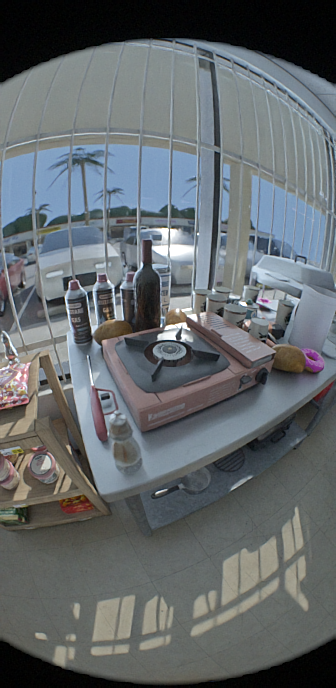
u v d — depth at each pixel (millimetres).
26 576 438
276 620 257
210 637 251
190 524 846
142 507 460
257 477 1056
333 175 846
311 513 782
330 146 589
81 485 600
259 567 586
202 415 407
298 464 1089
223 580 558
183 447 346
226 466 928
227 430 375
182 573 611
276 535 726
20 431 396
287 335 717
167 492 764
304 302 559
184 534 799
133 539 767
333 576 366
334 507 763
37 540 653
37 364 616
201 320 572
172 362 439
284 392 459
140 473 302
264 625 251
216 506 927
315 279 644
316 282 650
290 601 342
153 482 299
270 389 469
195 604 451
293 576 480
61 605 354
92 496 675
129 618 368
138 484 286
